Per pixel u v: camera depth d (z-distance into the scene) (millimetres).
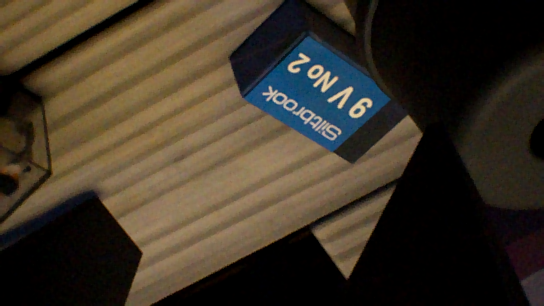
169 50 274
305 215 334
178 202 315
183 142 299
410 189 86
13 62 265
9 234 307
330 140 287
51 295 114
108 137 290
